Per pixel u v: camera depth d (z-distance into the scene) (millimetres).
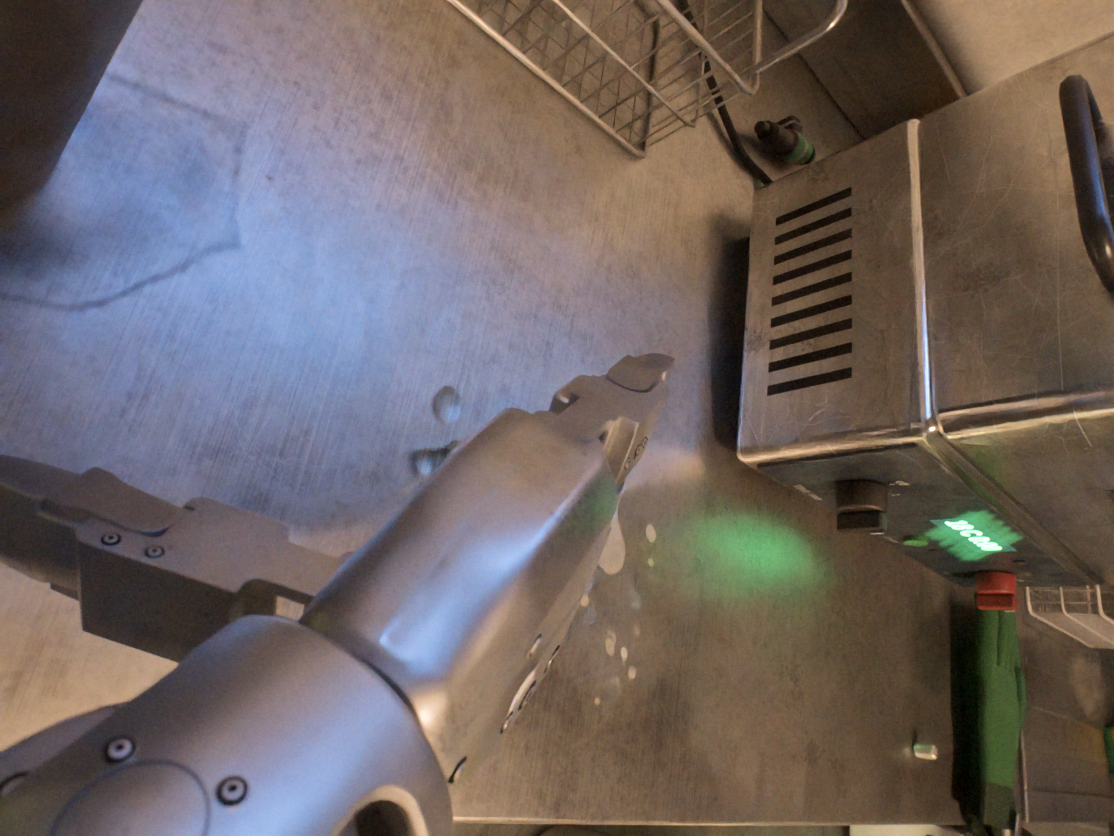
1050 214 315
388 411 268
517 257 329
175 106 232
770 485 448
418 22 312
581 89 379
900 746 512
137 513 146
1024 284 312
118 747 88
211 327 228
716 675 377
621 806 314
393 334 276
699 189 452
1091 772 880
